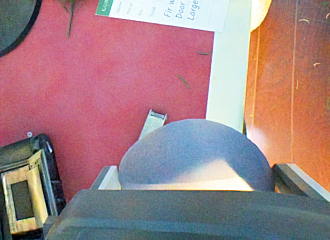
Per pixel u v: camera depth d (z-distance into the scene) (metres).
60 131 0.379
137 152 0.188
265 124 0.877
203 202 0.120
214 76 0.315
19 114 0.414
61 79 0.397
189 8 0.344
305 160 0.823
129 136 0.339
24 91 0.419
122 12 0.381
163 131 0.185
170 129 0.183
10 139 0.410
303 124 0.841
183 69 0.331
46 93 0.402
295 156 0.832
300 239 0.100
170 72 0.336
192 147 0.166
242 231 0.104
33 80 0.417
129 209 0.125
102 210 0.128
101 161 0.346
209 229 0.107
